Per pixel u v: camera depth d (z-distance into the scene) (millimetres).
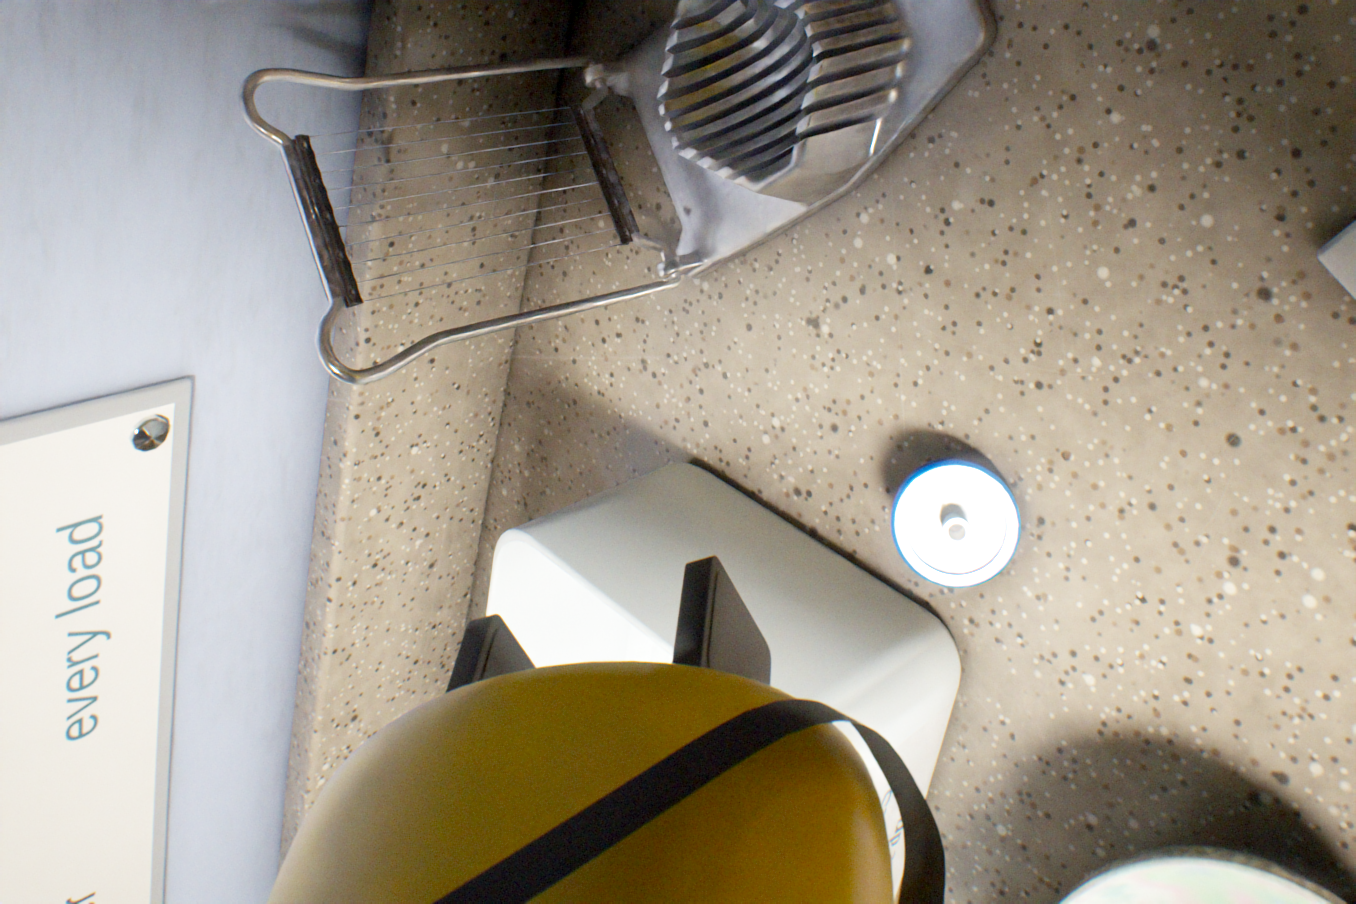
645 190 392
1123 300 287
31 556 348
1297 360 261
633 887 107
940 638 322
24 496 339
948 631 328
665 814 114
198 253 357
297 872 127
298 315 393
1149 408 285
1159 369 282
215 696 428
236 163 355
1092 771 305
